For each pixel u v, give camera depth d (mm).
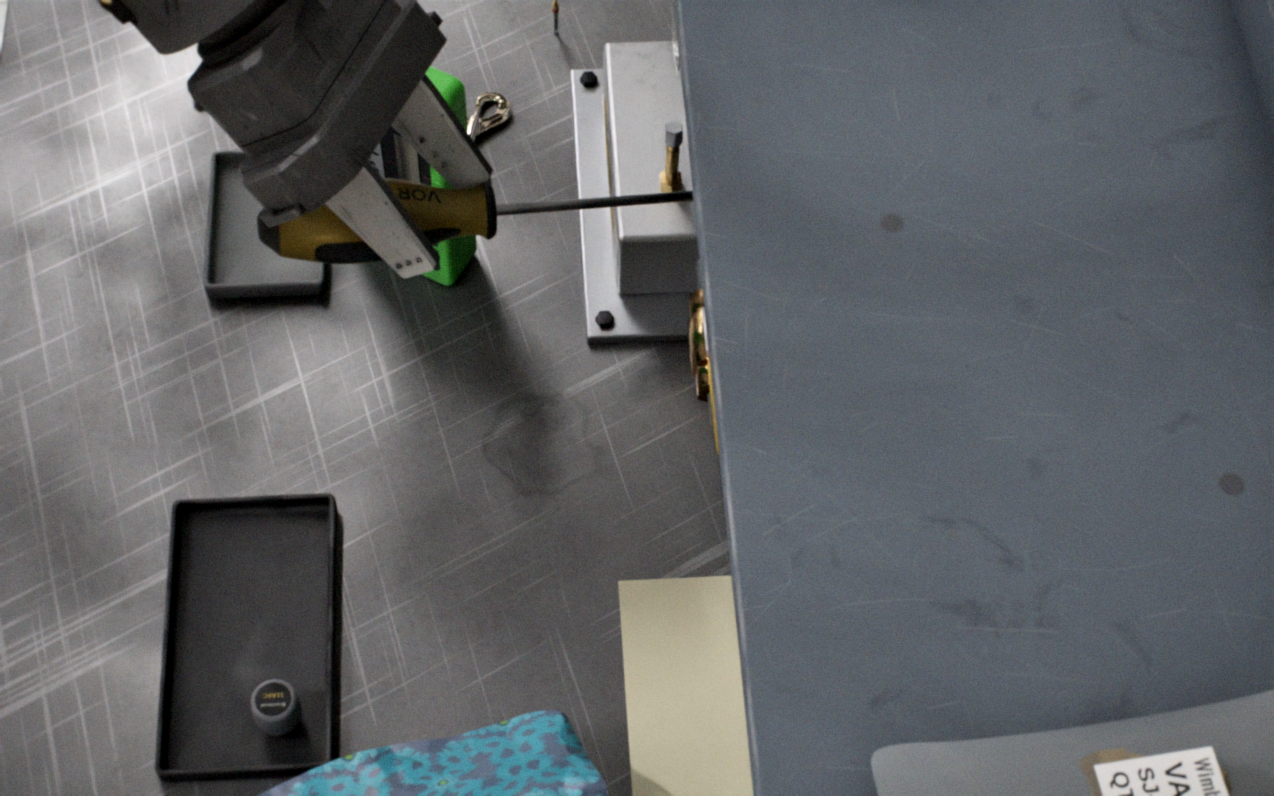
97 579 1119
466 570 1128
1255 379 710
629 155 1207
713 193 748
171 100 1309
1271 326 722
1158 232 744
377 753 1051
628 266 1196
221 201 1261
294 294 1224
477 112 1302
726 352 710
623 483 1162
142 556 1127
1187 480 686
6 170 1274
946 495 681
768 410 697
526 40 1345
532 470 1165
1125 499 682
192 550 1127
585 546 1139
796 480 682
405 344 1210
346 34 799
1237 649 652
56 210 1258
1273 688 645
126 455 1163
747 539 669
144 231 1251
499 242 1253
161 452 1164
